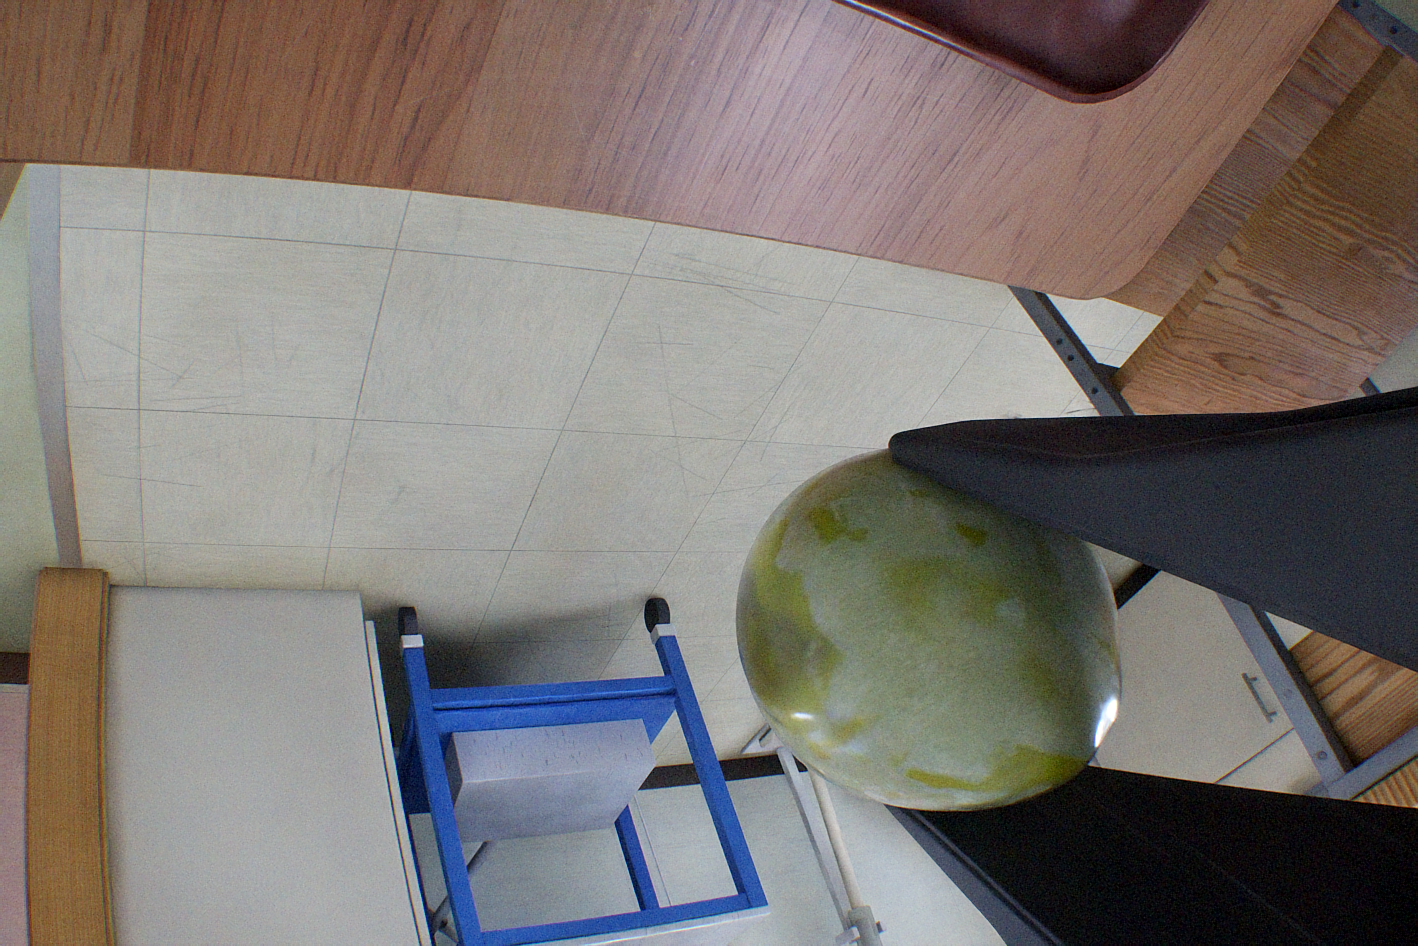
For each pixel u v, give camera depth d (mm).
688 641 2124
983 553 101
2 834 1285
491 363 1354
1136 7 335
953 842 113
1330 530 63
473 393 1389
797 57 331
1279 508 67
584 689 1748
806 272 1384
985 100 366
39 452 1208
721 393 1536
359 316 1222
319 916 1257
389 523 1554
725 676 2307
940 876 2710
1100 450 97
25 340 1065
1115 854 109
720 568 1928
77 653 1317
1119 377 973
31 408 1147
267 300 1155
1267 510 68
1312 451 63
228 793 1326
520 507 1616
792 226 394
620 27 304
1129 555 82
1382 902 95
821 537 108
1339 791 693
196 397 1235
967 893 111
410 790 1850
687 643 2129
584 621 1945
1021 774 96
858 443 1735
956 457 101
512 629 1898
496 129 322
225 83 275
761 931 2403
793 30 322
